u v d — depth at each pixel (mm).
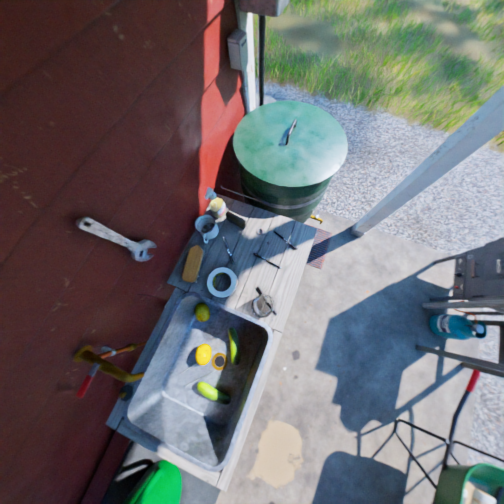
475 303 1134
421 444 1248
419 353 1439
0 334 309
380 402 1342
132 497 572
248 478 1215
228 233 821
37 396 406
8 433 366
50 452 487
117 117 370
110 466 730
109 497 694
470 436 1248
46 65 255
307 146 756
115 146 395
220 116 716
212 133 724
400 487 1172
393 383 1379
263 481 1208
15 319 324
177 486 676
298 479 1207
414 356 1433
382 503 1147
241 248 798
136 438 592
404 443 1179
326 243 1746
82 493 705
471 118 724
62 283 383
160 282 741
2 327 309
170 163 566
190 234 830
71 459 579
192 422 713
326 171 730
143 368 657
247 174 814
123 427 602
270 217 842
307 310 1564
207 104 628
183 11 415
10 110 239
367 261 1687
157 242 641
